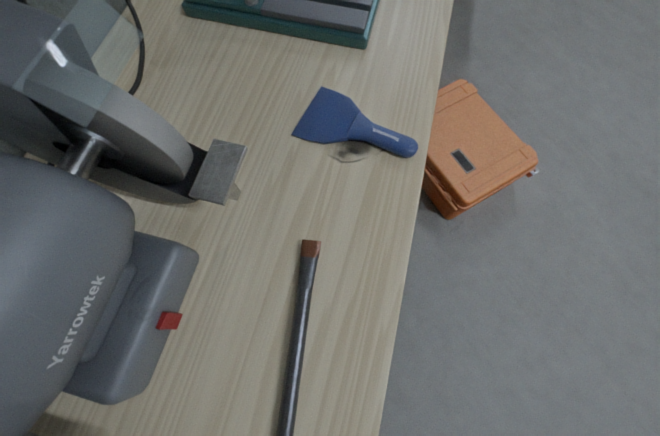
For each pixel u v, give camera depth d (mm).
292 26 428
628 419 956
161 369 297
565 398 977
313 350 302
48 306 177
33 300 171
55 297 180
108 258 208
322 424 280
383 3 468
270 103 405
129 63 430
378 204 354
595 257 1131
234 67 426
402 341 1038
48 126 193
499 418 959
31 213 172
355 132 370
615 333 1041
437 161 1059
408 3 467
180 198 285
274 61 430
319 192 360
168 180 290
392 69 423
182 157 245
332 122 383
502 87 1404
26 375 171
